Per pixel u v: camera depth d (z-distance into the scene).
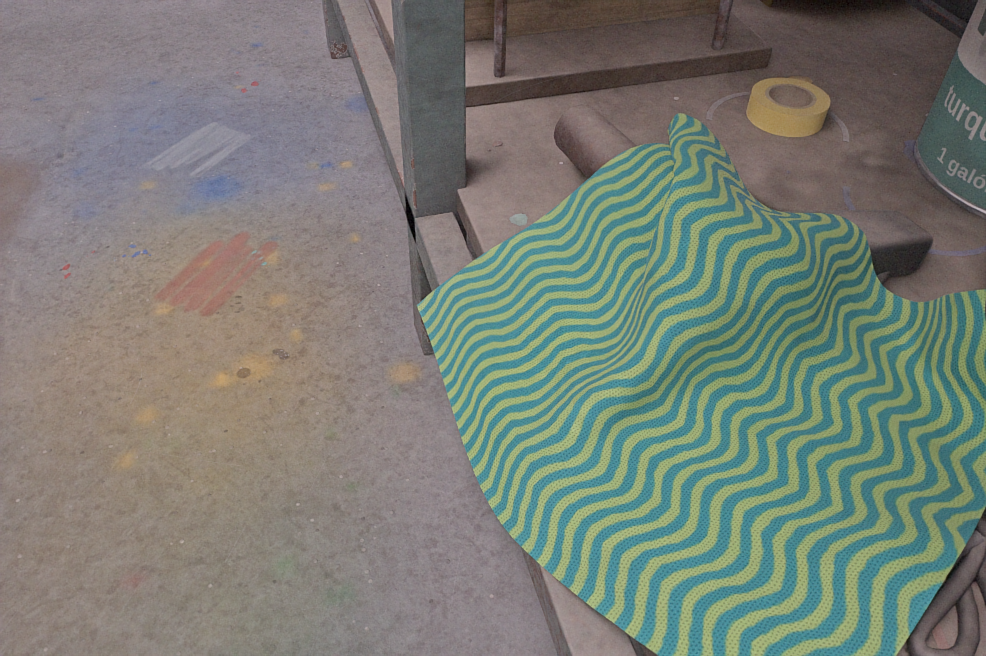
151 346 0.716
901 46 0.773
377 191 0.884
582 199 0.524
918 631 0.352
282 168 0.912
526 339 0.489
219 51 1.106
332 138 0.957
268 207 0.861
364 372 0.698
